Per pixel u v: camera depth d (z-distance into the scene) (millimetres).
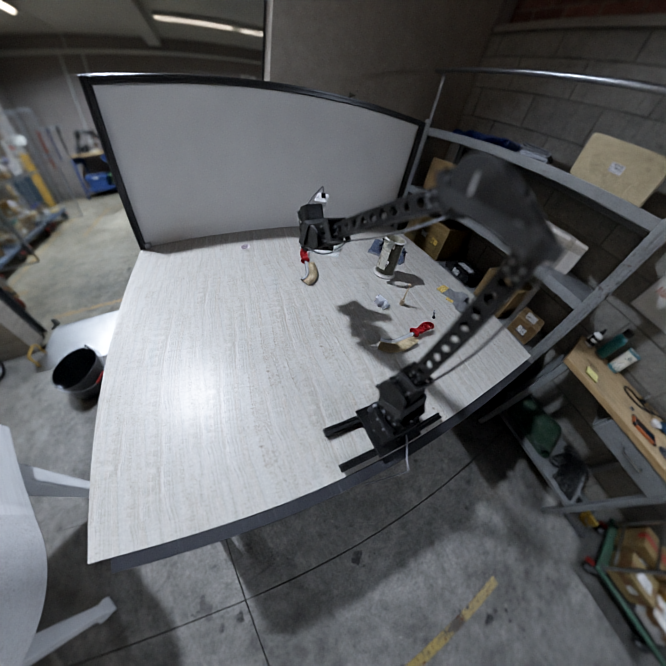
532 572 839
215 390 563
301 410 577
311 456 503
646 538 683
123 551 276
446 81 1116
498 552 924
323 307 852
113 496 333
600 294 707
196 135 713
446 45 920
